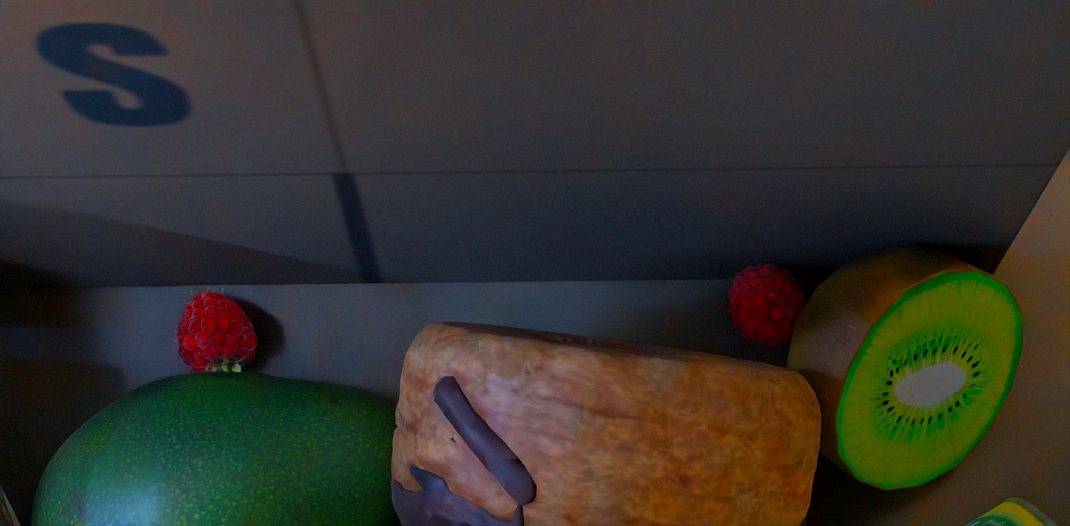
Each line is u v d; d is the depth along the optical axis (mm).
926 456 493
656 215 474
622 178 452
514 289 521
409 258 501
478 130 426
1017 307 490
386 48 389
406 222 478
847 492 511
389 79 402
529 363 428
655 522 428
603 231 484
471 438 430
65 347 520
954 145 436
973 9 375
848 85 406
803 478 456
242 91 407
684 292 520
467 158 441
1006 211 473
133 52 390
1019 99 413
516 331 471
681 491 429
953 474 512
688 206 469
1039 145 436
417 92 408
